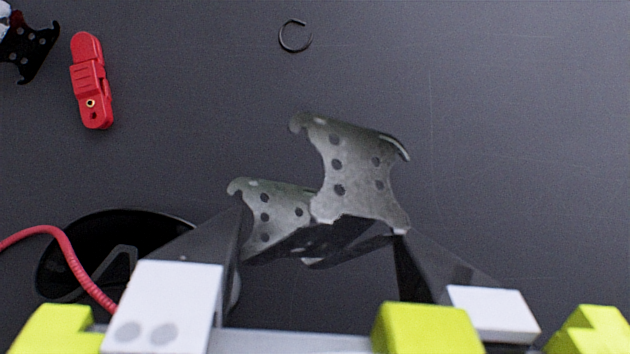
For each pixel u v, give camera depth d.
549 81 0.270
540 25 0.273
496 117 0.273
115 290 0.298
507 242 0.268
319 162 0.286
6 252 0.310
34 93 0.315
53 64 0.315
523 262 0.266
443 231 0.273
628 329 0.110
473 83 0.276
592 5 0.270
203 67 0.300
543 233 0.265
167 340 0.094
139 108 0.304
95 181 0.305
